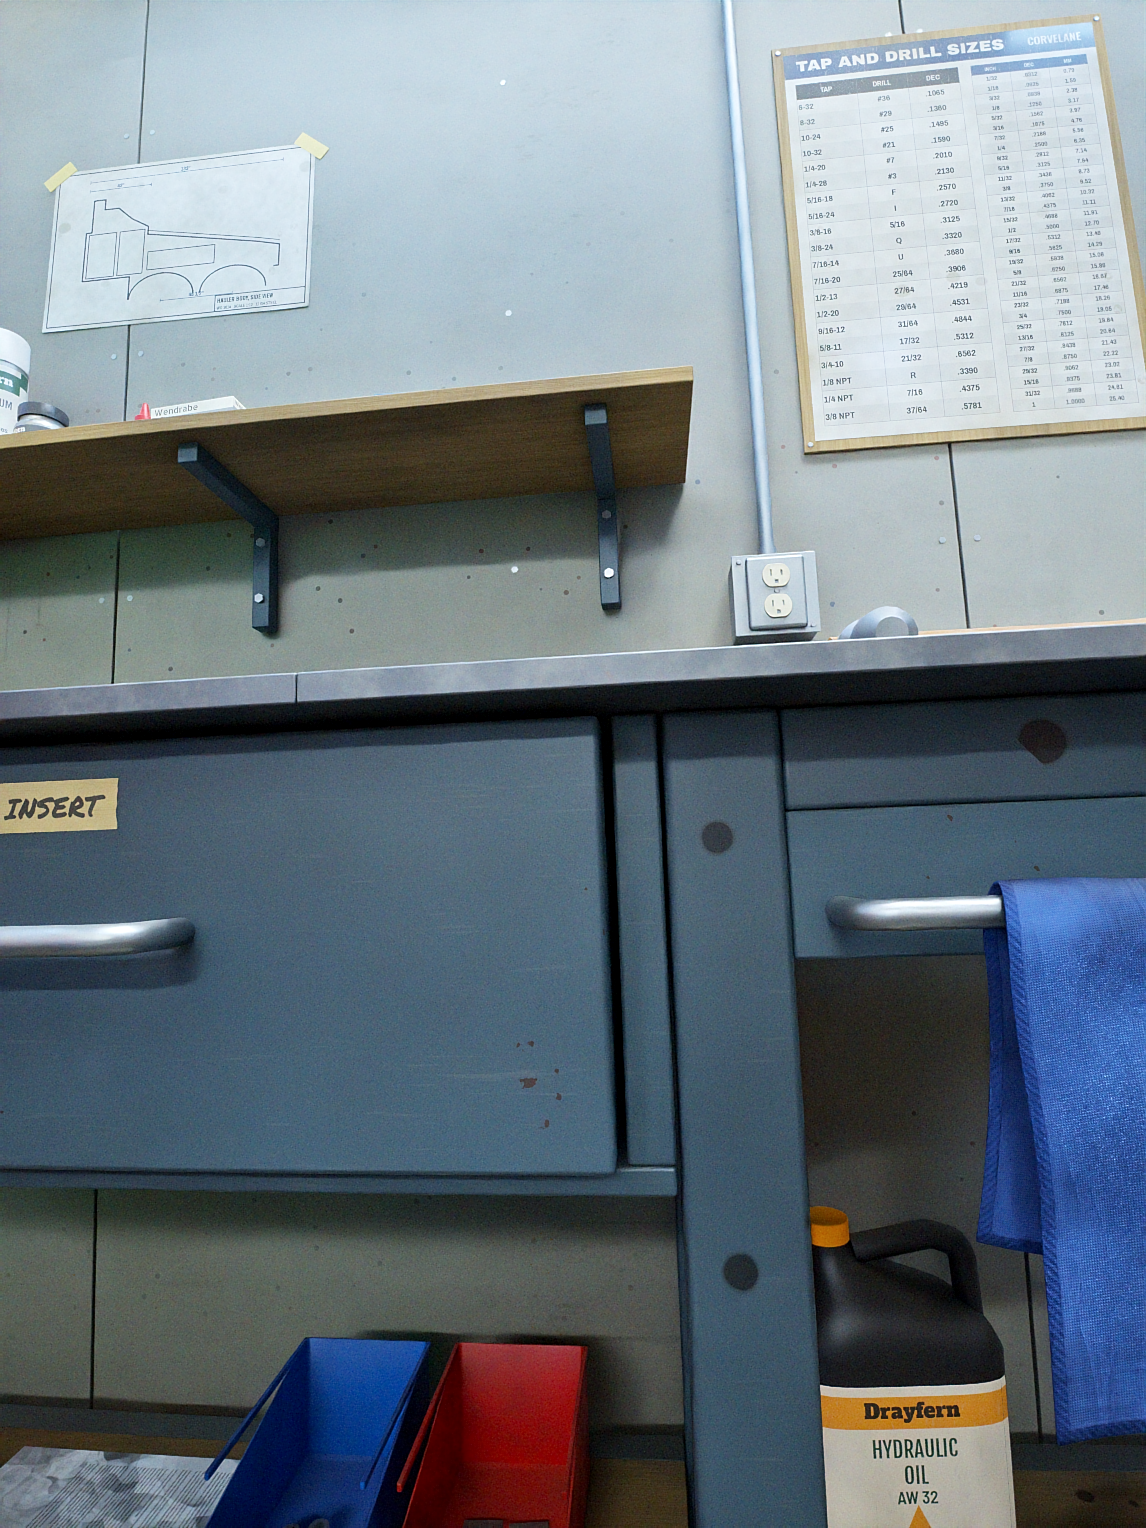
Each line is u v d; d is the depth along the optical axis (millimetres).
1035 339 1035
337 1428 839
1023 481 1021
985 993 953
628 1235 962
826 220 1085
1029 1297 914
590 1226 968
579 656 293
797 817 332
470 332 1127
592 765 318
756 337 1058
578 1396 746
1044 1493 756
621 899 330
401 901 319
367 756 328
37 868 337
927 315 1054
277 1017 319
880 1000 964
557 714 341
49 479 989
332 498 1071
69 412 1181
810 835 330
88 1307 1019
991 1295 913
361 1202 999
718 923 325
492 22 1186
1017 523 1016
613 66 1156
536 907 314
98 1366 1009
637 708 334
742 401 1073
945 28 1109
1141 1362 249
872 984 968
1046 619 998
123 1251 1023
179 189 1207
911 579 1021
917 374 1046
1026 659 276
